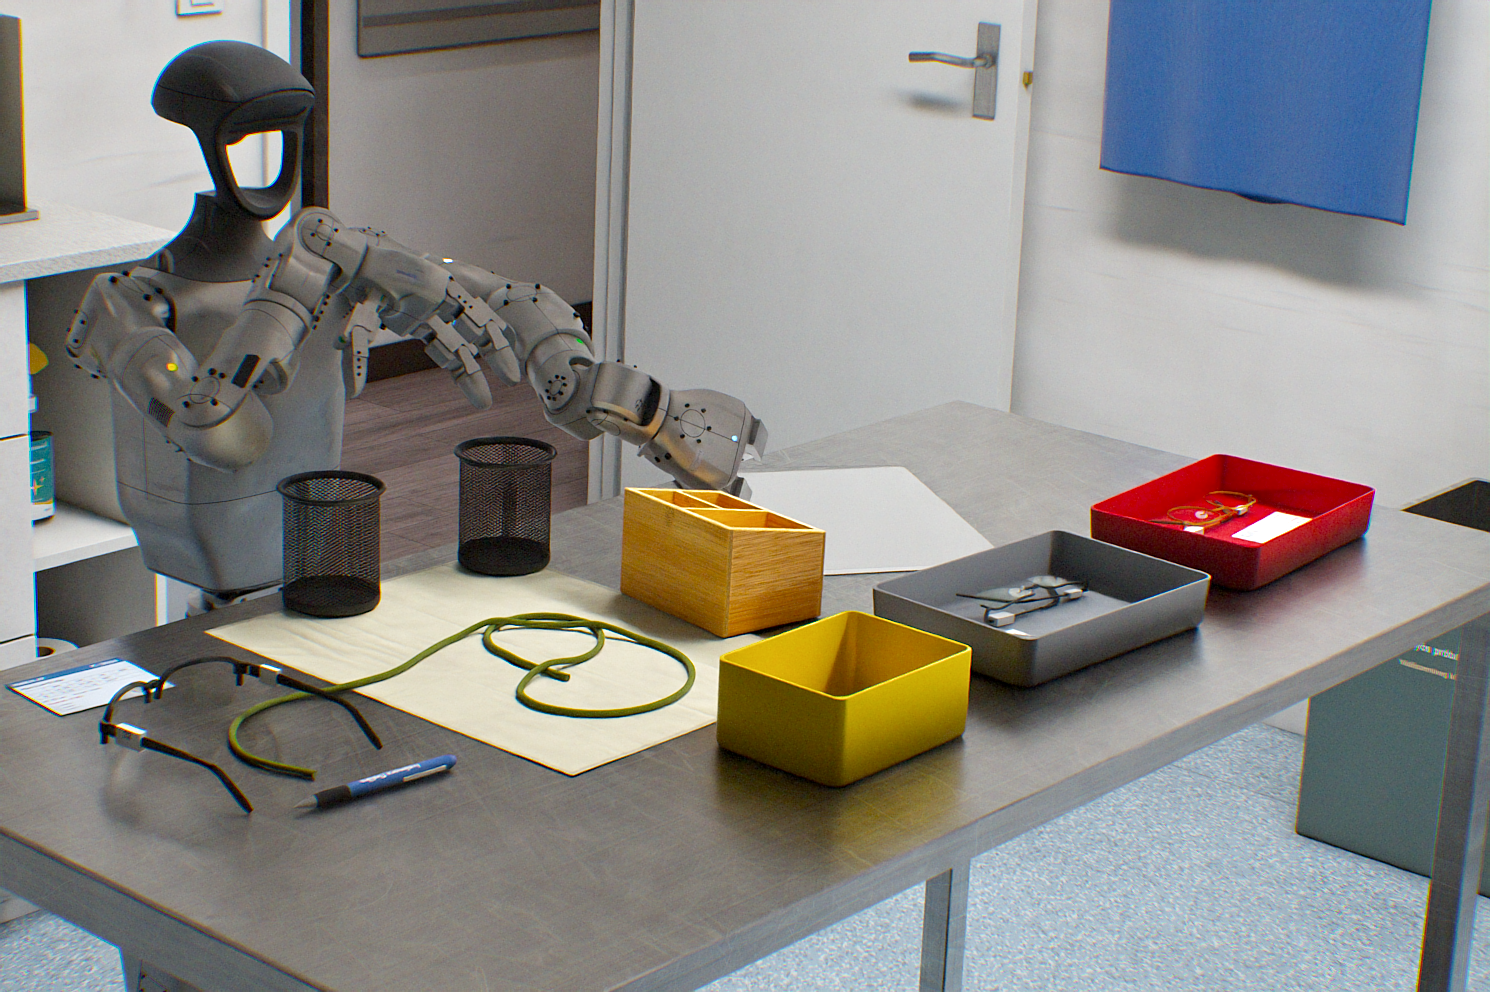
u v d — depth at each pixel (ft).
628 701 7.308
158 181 14.655
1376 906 13.390
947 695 7.070
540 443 8.306
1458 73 14.115
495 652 7.591
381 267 8.106
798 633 7.202
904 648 7.262
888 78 15.901
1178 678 7.634
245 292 8.391
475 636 7.716
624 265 17.654
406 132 21.320
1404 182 14.088
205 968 6.006
